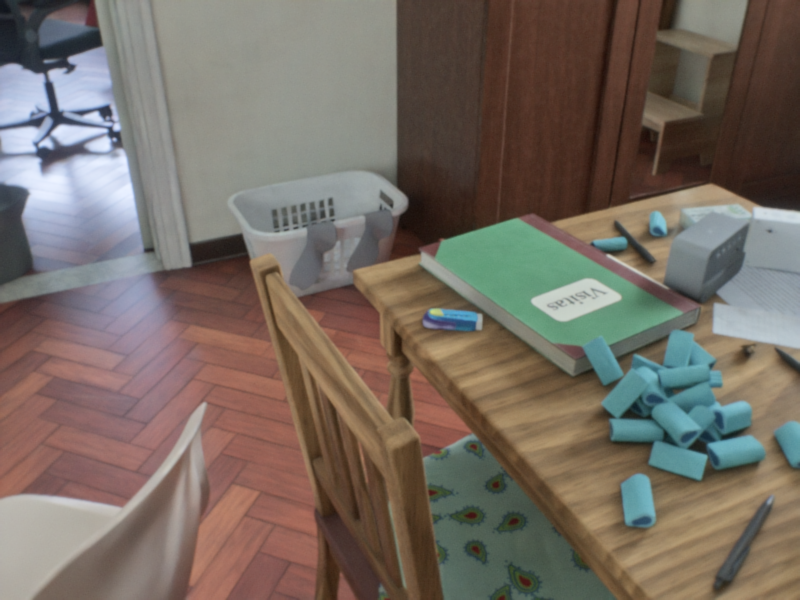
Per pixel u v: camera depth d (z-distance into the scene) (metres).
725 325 1.045
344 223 2.411
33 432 1.985
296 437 1.965
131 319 2.428
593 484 0.800
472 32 2.158
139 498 0.667
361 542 0.957
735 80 2.546
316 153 2.719
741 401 0.879
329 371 0.773
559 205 2.504
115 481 1.838
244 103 2.530
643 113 2.452
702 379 0.868
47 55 3.393
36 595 0.612
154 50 2.326
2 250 2.558
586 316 1.015
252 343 2.315
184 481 0.842
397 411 1.263
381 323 1.205
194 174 2.575
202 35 2.377
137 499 0.666
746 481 0.802
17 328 2.388
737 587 0.693
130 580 0.757
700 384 0.870
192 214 2.639
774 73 2.615
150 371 2.201
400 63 2.630
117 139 3.734
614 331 0.985
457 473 1.213
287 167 2.699
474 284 1.085
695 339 1.019
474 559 1.073
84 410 2.058
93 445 1.943
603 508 0.772
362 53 2.614
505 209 2.421
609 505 0.775
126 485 1.827
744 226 1.116
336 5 2.501
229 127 2.548
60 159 3.559
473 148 2.298
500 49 2.135
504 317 1.043
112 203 3.154
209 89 2.463
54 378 2.175
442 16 2.293
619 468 0.819
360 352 2.274
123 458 1.904
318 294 2.550
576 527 0.769
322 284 2.546
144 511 0.716
